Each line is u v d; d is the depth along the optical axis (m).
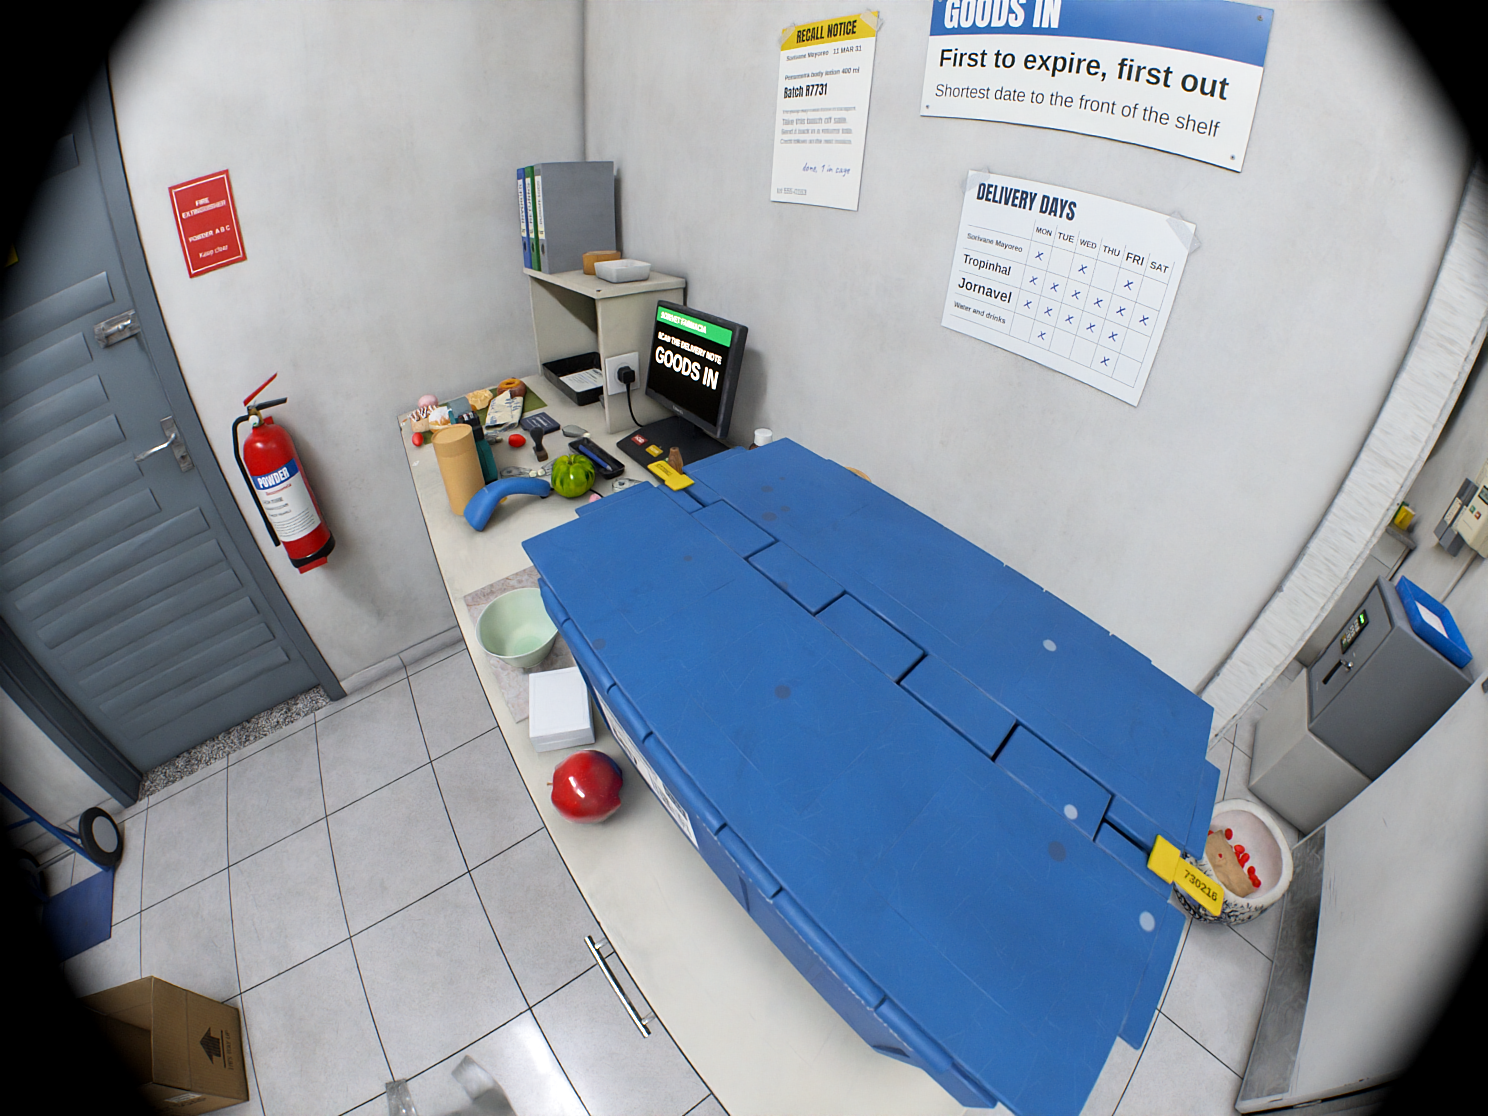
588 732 0.537
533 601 0.655
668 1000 0.355
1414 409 0.244
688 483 0.514
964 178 0.548
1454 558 0.952
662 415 1.239
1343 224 0.251
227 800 1.068
